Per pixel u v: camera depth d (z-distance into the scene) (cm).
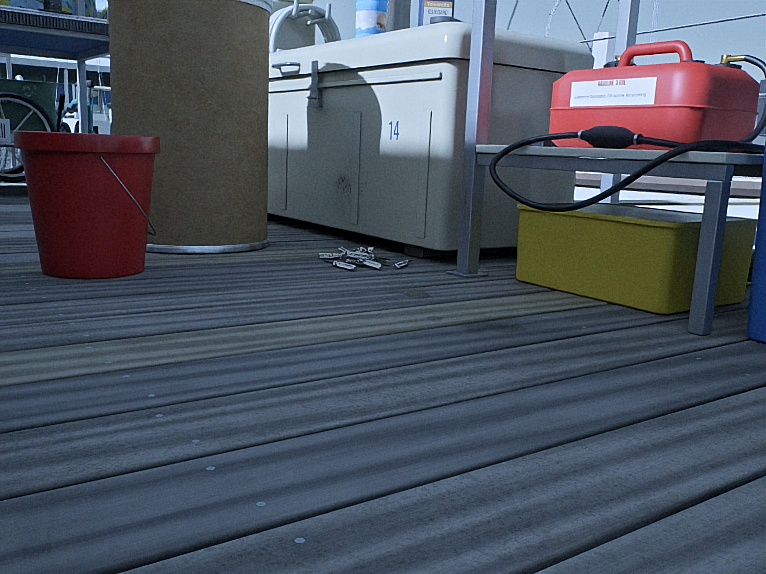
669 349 111.0
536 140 147.5
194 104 175.6
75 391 81.7
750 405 86.9
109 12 180.4
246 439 70.6
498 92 182.1
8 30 322.7
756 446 74.3
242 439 70.5
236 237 187.6
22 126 412.0
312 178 230.6
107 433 70.6
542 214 155.8
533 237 158.7
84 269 144.5
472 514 57.9
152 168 151.8
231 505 57.6
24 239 195.5
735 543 55.2
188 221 180.8
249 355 98.4
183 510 56.5
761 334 116.8
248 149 186.3
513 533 55.3
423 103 181.5
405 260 178.8
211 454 67.8
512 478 64.6
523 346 109.1
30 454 65.2
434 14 225.4
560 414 81.0
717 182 115.7
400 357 100.5
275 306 128.3
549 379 93.8
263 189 195.5
